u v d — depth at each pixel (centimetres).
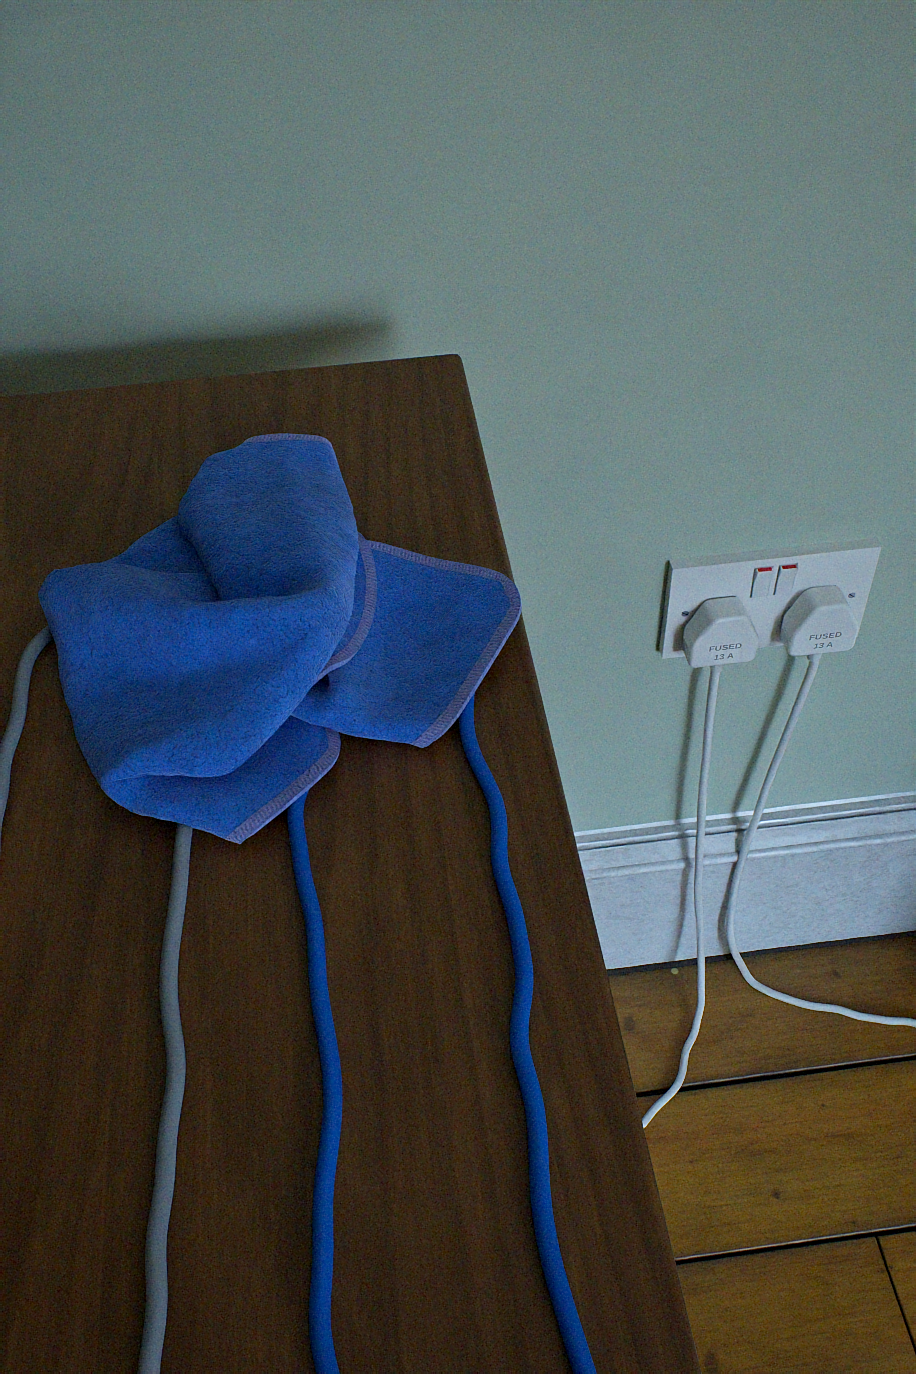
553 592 88.4
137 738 44.2
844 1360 97.9
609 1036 38.3
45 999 39.7
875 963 121.6
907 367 78.7
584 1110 36.7
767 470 83.1
